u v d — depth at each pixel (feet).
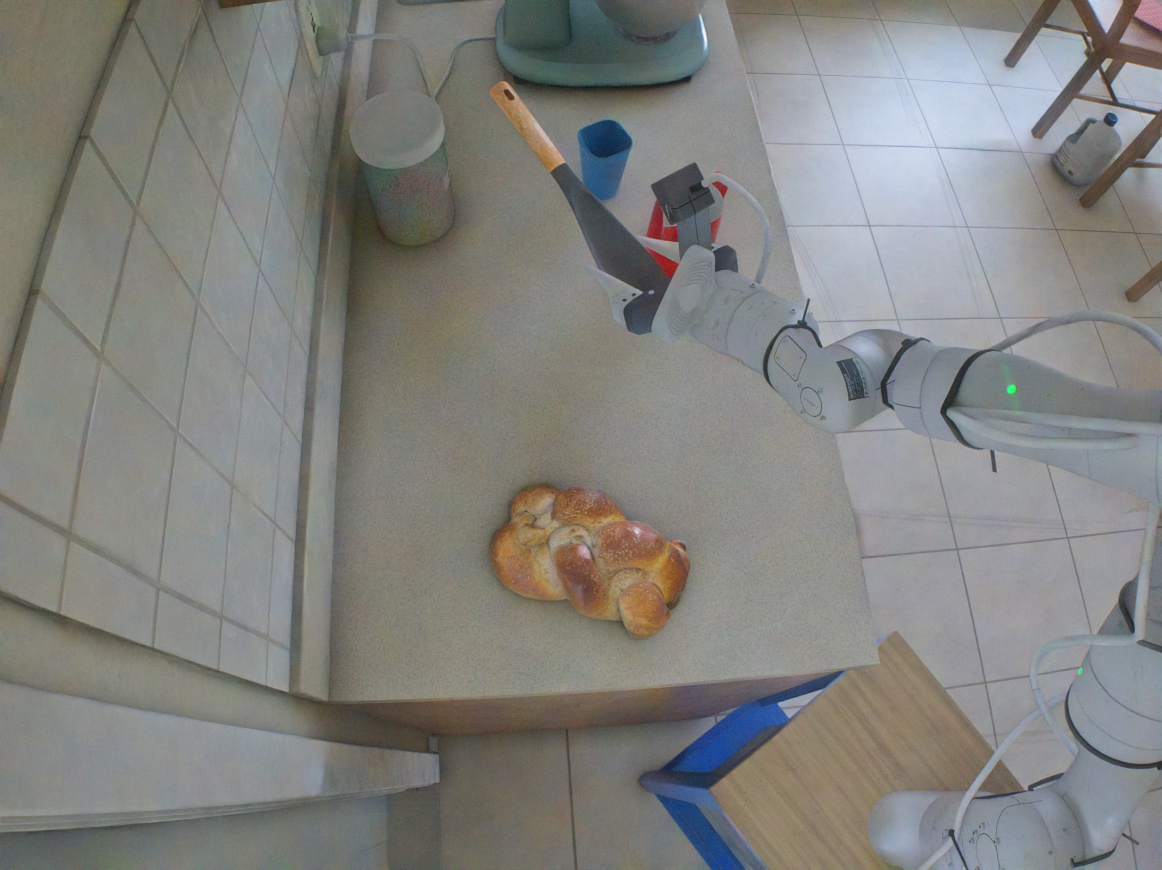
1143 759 1.514
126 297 1.462
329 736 2.829
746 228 3.495
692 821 4.752
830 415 1.981
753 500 2.973
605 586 2.633
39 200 1.183
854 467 6.280
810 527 2.933
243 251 2.152
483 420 3.085
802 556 2.887
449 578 2.831
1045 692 5.547
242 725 1.995
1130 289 7.010
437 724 4.134
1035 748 5.376
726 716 5.094
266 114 2.351
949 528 6.081
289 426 2.545
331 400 2.959
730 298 2.298
